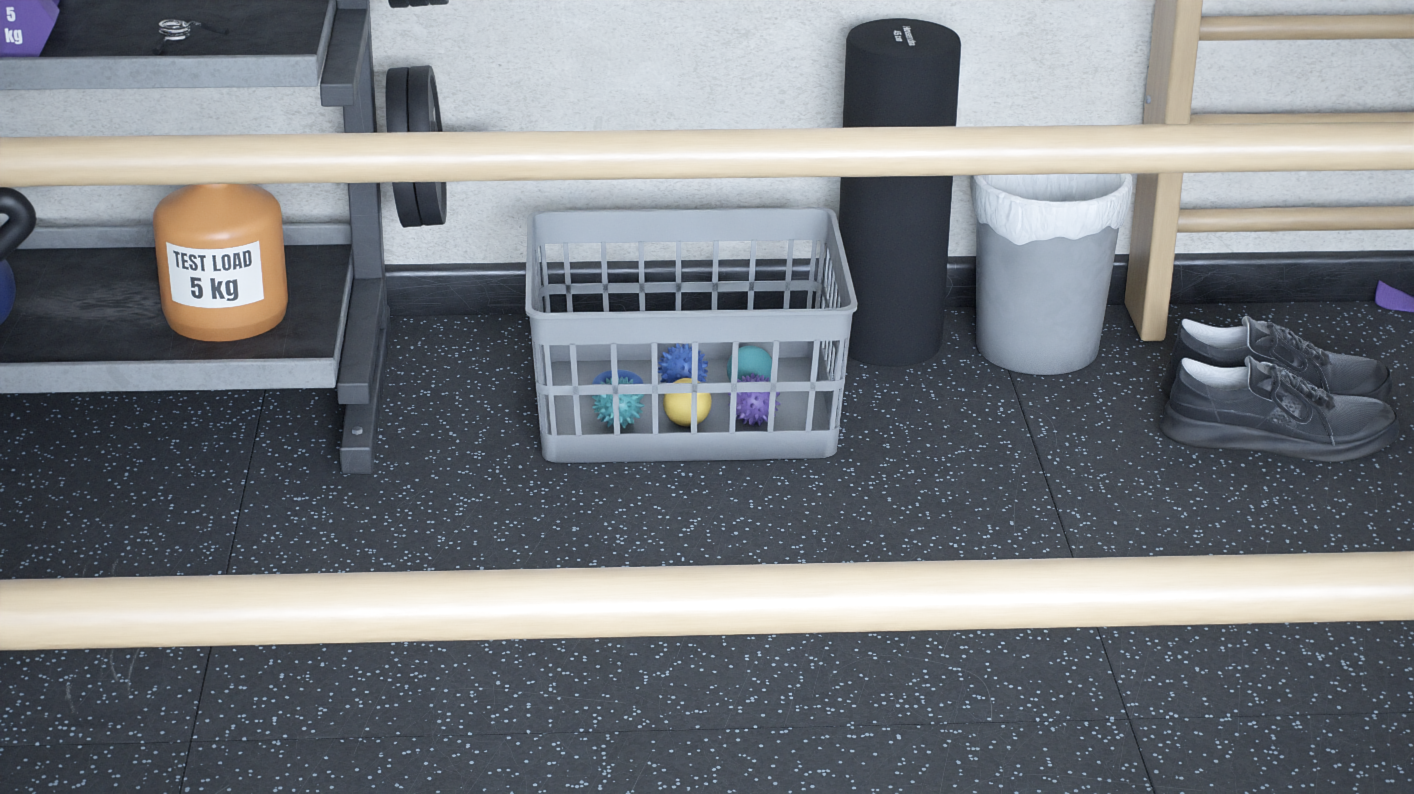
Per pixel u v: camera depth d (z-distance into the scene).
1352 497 3.069
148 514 3.005
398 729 2.627
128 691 2.683
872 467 3.122
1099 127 1.900
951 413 3.248
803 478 3.096
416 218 3.210
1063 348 3.322
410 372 3.333
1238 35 3.262
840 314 3.021
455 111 3.349
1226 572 1.349
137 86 2.880
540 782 2.549
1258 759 2.596
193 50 2.931
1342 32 3.267
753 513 3.021
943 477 3.102
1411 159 1.908
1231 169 1.908
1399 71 3.395
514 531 2.979
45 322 3.138
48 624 1.313
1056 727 2.642
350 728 2.628
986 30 3.334
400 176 1.872
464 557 2.927
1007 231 3.242
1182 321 3.269
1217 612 1.349
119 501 3.031
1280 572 1.350
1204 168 1.905
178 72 2.874
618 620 1.330
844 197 3.288
